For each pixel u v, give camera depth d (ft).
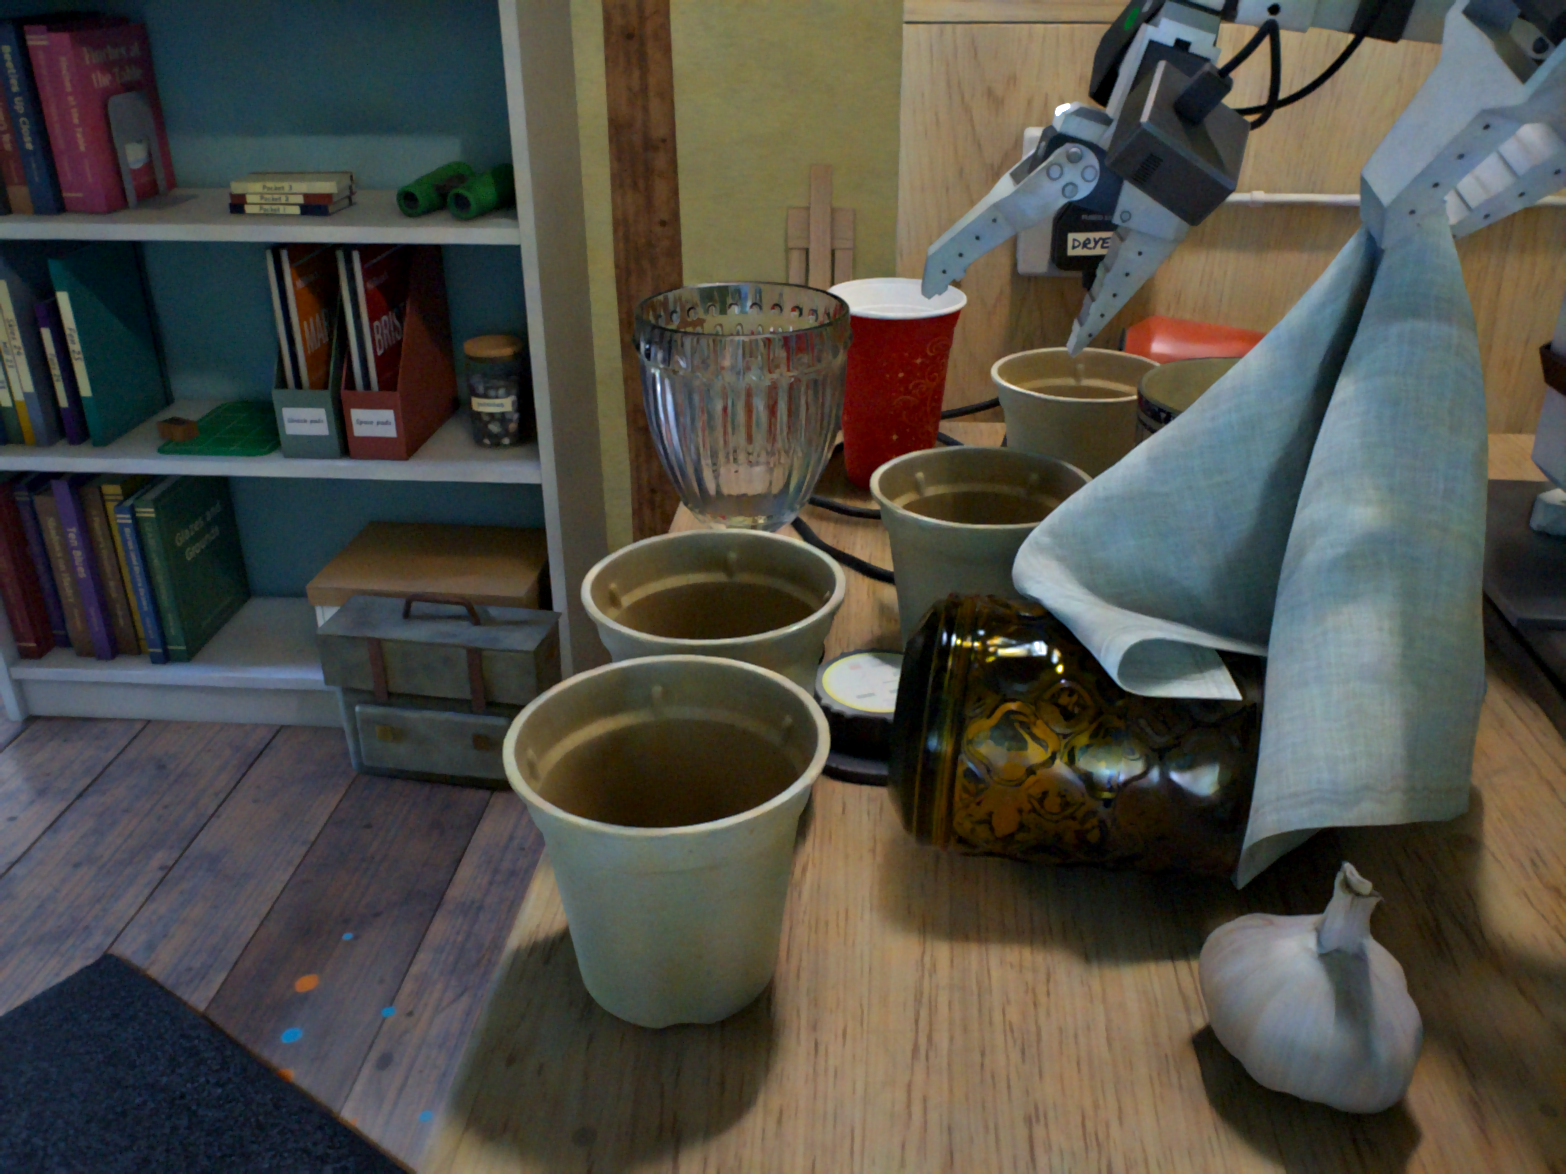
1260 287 2.856
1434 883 1.505
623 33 6.281
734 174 6.545
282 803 6.471
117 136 6.119
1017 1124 1.206
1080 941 1.423
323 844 6.179
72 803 6.492
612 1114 1.219
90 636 7.052
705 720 1.416
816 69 6.305
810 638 1.514
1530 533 2.074
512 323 6.924
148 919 5.718
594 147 6.544
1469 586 1.373
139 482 6.880
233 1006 5.252
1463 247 2.787
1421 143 1.218
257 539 7.598
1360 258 1.325
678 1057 1.280
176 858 6.090
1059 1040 1.297
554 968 1.390
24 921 5.708
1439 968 1.383
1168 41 1.680
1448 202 1.293
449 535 7.266
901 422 2.470
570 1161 1.173
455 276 6.840
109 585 6.951
